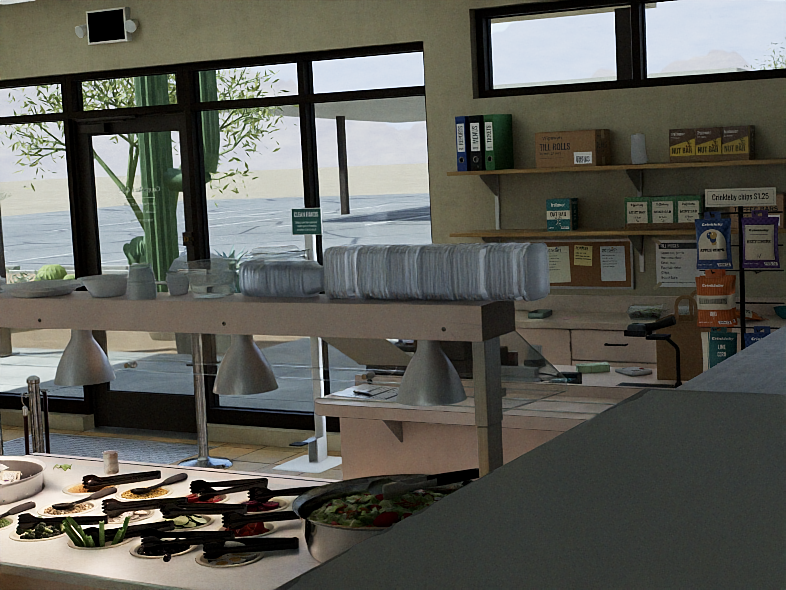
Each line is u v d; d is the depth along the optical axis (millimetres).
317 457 8129
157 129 8920
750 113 6875
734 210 6730
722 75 6997
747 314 6702
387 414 5159
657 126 7120
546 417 4834
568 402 5076
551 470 206
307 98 8248
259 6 8248
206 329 3333
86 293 3680
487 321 2986
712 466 203
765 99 6830
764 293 6947
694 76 7069
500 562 162
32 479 3884
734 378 283
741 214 4943
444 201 7785
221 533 3332
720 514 178
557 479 200
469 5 7566
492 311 3008
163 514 3464
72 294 3671
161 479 4005
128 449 8699
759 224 4871
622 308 7316
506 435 5145
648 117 7138
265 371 3328
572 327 7022
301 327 3195
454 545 170
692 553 162
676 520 176
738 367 296
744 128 6704
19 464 4121
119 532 3309
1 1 8635
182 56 8575
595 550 165
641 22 7212
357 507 3183
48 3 9066
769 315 6910
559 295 7487
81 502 3750
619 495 189
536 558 163
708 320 4952
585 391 5166
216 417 8874
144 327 3429
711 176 7010
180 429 9121
